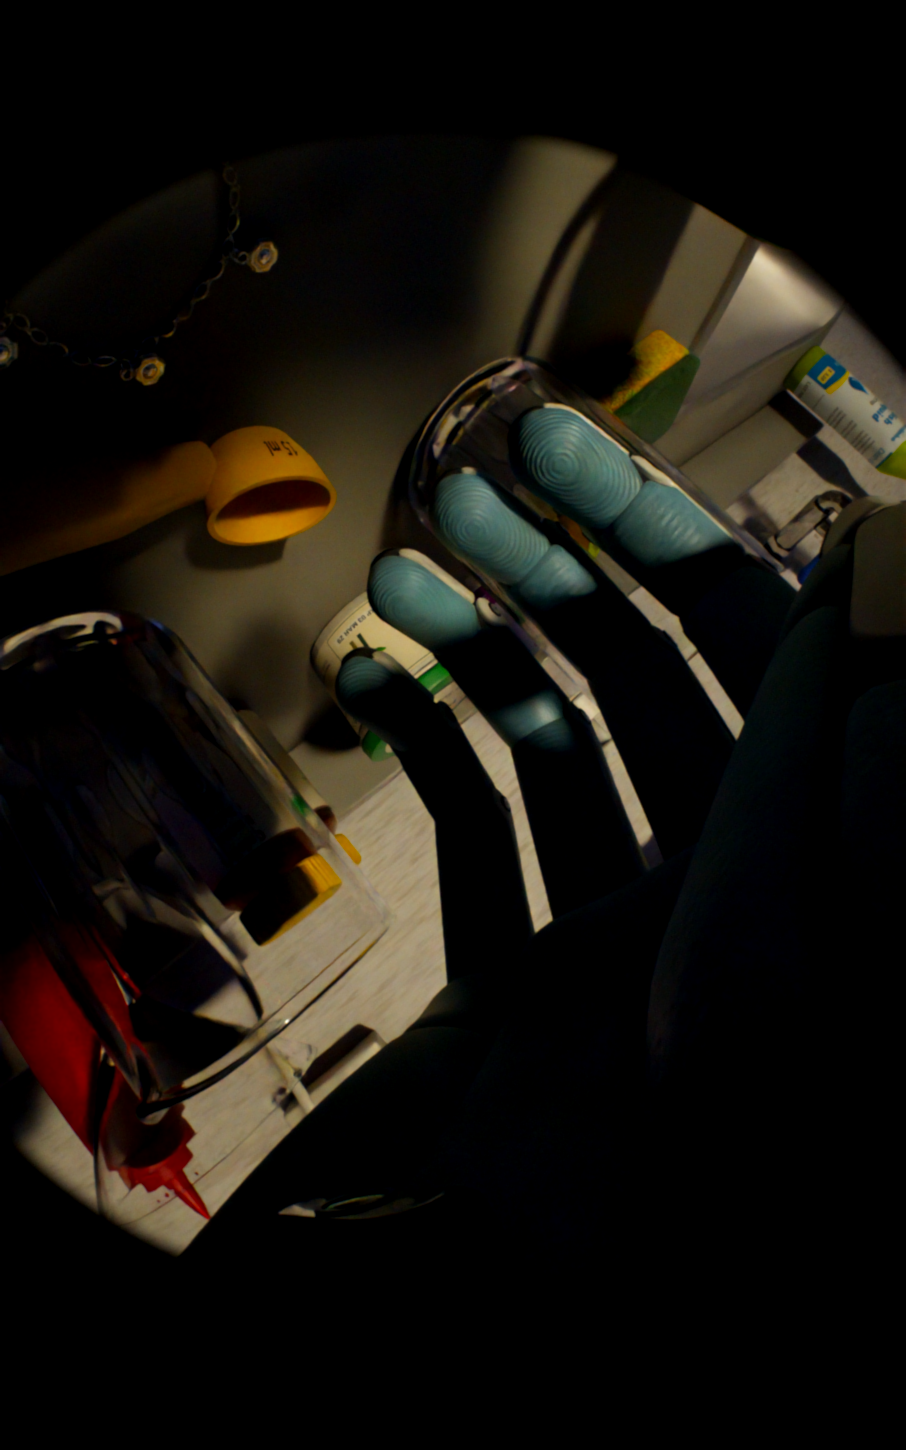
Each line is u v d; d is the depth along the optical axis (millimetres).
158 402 125
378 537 254
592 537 88
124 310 101
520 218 148
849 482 614
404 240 131
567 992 54
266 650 266
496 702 98
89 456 112
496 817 94
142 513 126
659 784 76
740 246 241
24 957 245
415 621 90
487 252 153
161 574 175
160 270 98
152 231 90
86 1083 227
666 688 83
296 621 264
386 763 415
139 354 110
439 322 167
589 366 255
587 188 151
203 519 169
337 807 400
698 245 219
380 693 84
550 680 101
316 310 134
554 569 92
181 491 132
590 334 231
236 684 272
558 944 59
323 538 224
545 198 146
